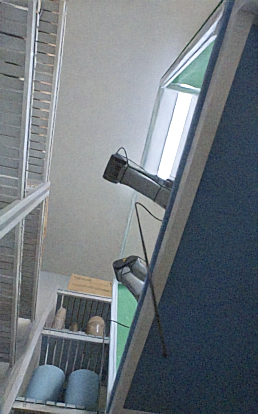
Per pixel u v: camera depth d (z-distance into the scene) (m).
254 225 0.558
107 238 2.447
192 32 1.789
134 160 2.154
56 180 2.228
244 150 0.495
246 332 0.684
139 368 0.743
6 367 1.560
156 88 1.935
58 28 1.152
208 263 0.598
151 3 1.726
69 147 2.116
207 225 0.560
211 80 0.442
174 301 0.643
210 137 0.455
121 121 2.032
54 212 2.347
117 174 0.742
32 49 0.879
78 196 2.284
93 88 1.939
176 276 0.613
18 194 1.076
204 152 0.466
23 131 0.975
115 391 0.782
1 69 0.914
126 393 0.738
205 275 0.612
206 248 0.582
